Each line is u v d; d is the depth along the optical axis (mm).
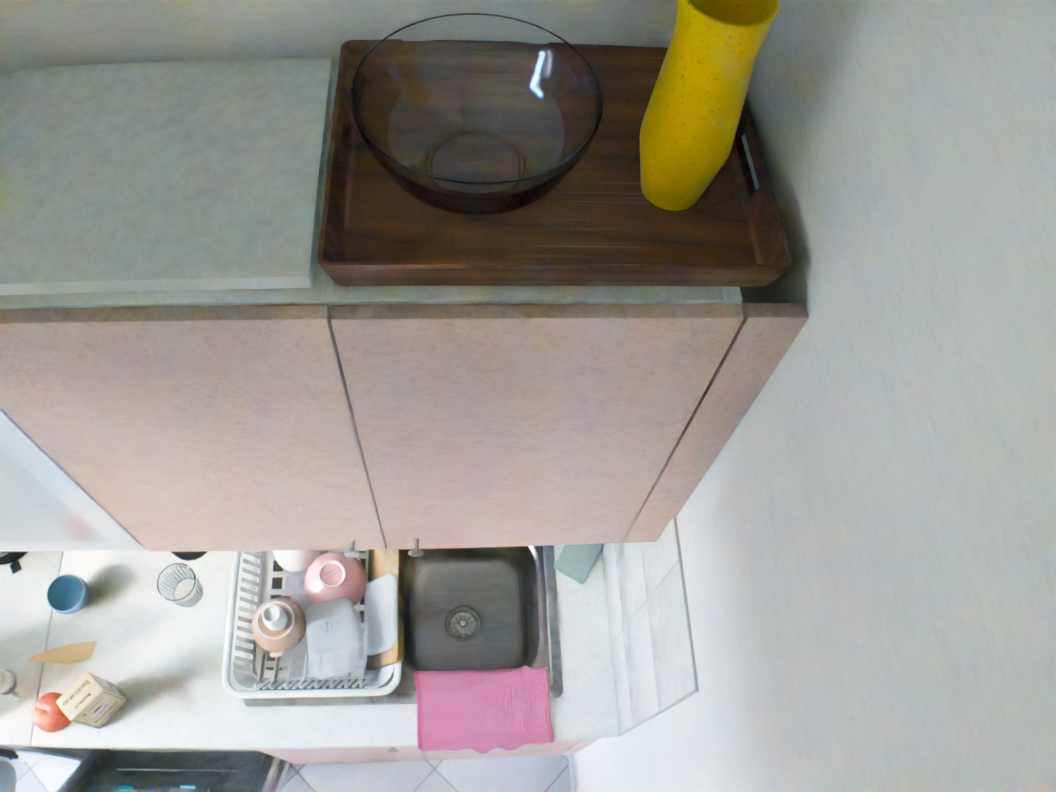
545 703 1745
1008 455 497
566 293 792
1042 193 459
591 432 1005
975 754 520
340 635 1792
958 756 540
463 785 2459
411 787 2445
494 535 1330
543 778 2486
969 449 539
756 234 832
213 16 869
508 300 784
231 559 1852
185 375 835
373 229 806
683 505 1255
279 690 1636
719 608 1085
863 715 682
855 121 692
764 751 912
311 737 1680
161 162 815
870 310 677
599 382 894
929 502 589
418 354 823
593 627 1840
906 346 621
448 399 910
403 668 1766
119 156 816
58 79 867
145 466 1030
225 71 887
